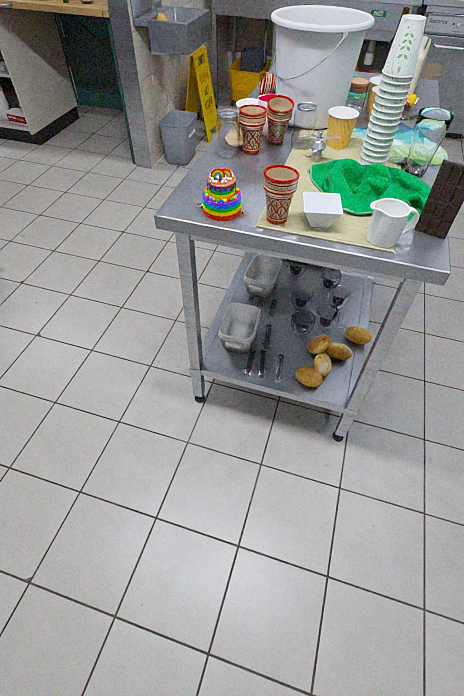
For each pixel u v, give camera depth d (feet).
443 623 3.927
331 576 4.175
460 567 4.247
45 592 4.044
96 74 10.638
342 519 4.544
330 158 3.858
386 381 5.788
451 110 10.484
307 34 3.597
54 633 3.830
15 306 6.658
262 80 4.847
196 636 3.831
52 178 9.402
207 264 7.450
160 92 9.316
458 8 9.047
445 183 2.775
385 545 4.375
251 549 4.331
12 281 7.055
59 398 5.520
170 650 3.759
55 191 9.027
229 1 10.188
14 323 6.411
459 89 10.110
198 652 3.753
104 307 6.674
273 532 4.443
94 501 4.631
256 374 4.864
